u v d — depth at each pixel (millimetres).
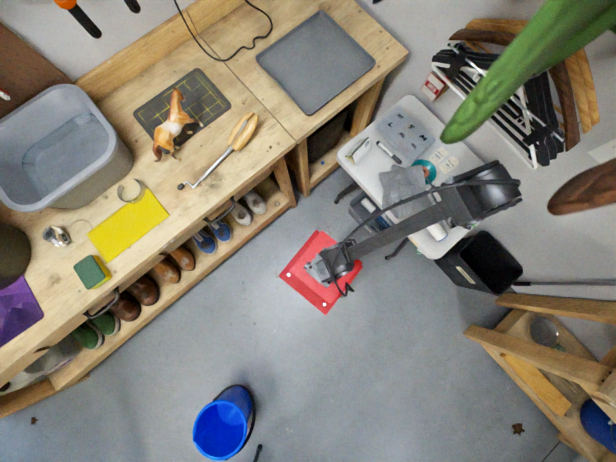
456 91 757
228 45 1012
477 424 1577
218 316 1688
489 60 671
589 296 1183
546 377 1405
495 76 207
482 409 1592
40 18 720
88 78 886
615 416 888
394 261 1755
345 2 1050
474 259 1655
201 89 973
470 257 1676
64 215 887
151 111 956
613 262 981
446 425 1576
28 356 897
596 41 633
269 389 1610
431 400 1601
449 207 442
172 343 1658
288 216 1810
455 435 1566
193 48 1009
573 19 170
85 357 1437
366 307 1700
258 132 945
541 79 632
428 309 1699
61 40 784
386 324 1681
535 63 206
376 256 1761
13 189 776
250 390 1609
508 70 200
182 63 997
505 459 1544
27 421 1575
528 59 192
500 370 1633
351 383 1617
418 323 1683
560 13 157
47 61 779
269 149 933
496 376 1626
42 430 1567
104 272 831
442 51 768
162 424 1574
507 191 440
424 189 1048
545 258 1240
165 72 990
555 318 1461
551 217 1063
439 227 993
